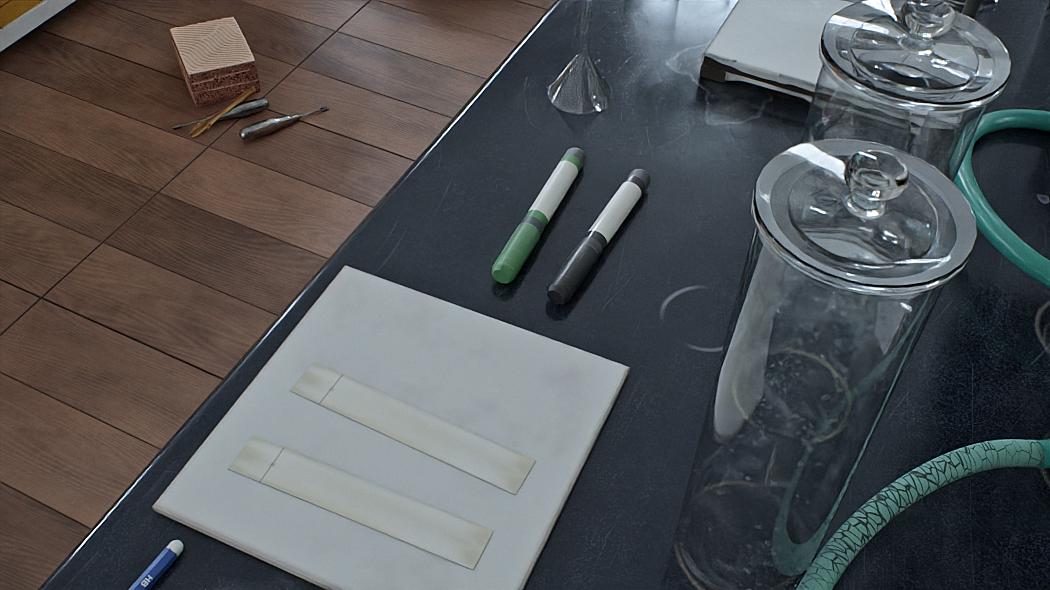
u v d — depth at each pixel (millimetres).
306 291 670
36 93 2119
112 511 560
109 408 1593
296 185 1944
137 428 1569
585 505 567
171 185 1938
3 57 2200
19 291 1752
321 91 2141
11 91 2122
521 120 792
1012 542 556
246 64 2076
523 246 679
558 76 831
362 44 2256
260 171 1969
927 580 540
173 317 1719
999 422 609
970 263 698
